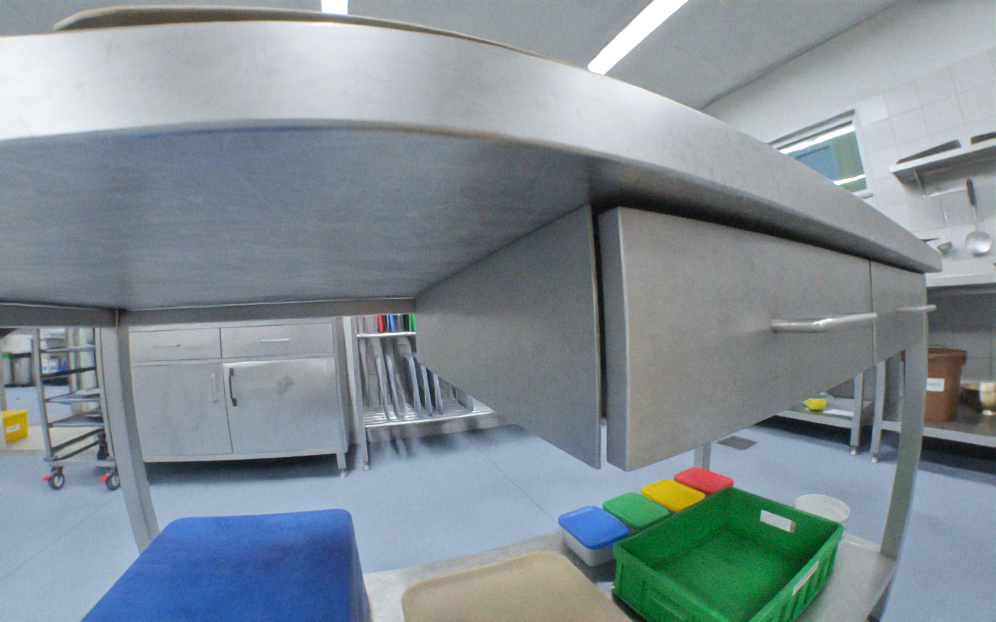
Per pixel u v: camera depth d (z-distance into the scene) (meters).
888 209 1.461
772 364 0.205
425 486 1.625
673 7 1.504
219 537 0.470
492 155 0.116
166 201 0.113
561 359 0.203
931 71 1.089
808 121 1.838
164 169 0.089
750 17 1.544
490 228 0.216
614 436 0.167
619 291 0.161
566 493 1.490
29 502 0.942
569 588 0.605
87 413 1.369
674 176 0.134
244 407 1.515
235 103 0.077
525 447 2.129
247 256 0.233
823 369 0.240
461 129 0.101
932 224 1.244
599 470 1.703
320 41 0.085
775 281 0.208
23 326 0.287
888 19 1.200
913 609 0.476
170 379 1.381
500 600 0.585
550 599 0.579
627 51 1.934
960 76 0.977
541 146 0.111
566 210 0.183
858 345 0.278
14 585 0.543
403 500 1.477
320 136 0.091
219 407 1.469
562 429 0.204
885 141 1.405
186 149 0.082
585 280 0.178
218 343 1.477
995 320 0.995
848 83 1.522
